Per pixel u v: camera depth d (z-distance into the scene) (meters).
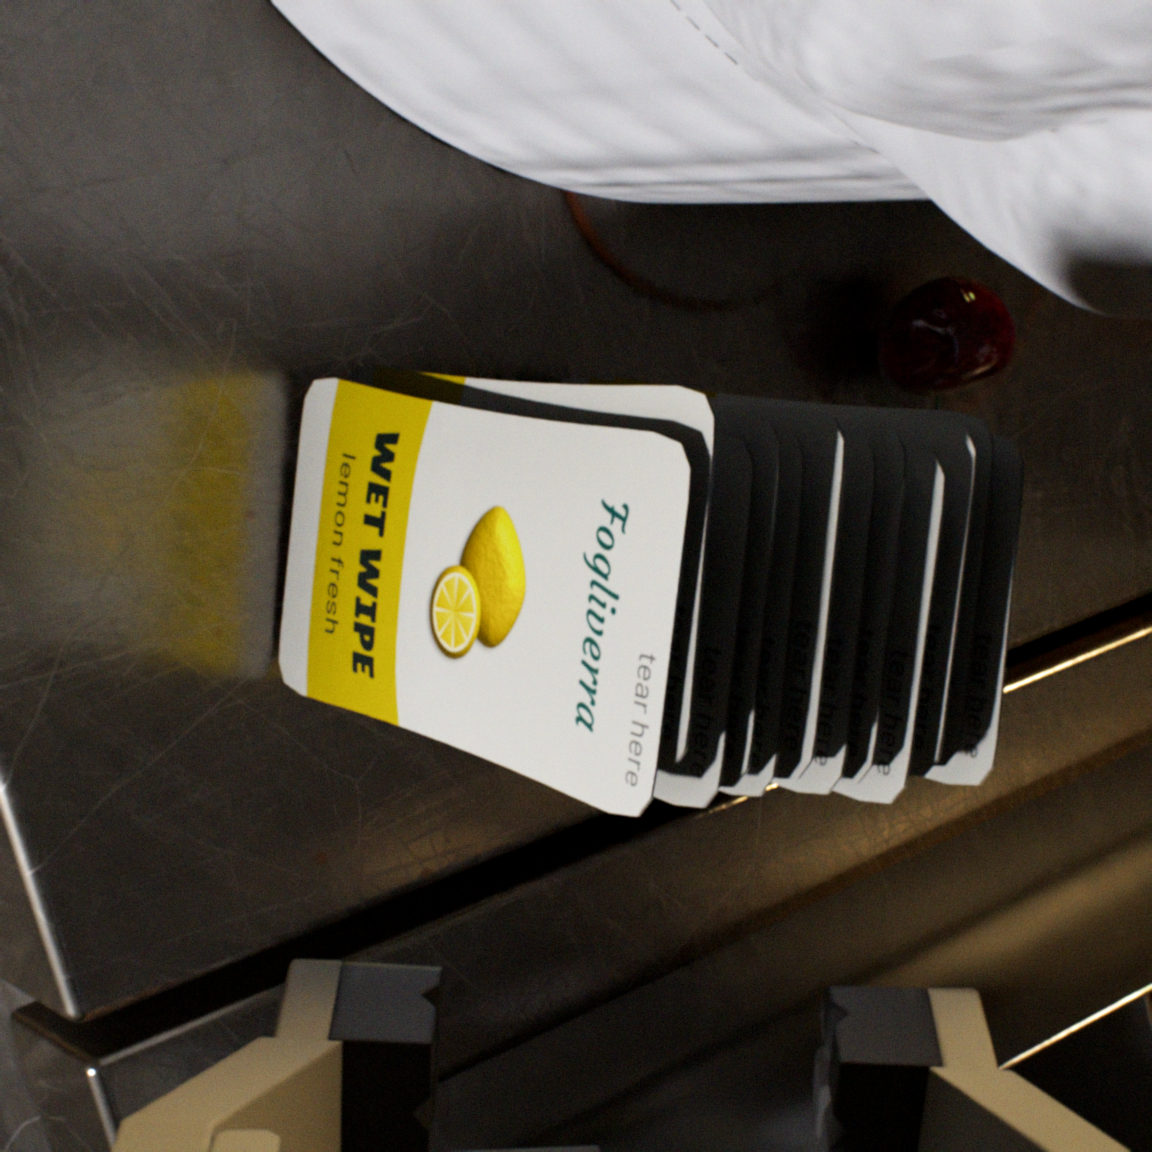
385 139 0.407
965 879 0.466
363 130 0.404
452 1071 0.437
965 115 0.270
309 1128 0.241
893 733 0.348
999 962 0.431
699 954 0.462
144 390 0.391
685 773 0.336
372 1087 0.245
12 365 0.379
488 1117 0.415
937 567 0.348
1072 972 0.422
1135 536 0.506
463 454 0.361
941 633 0.348
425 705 0.369
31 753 0.389
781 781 0.351
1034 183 0.283
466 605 0.358
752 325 0.450
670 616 0.323
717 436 0.332
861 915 0.460
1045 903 0.449
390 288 0.411
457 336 0.418
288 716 0.411
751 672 0.332
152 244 0.388
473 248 0.418
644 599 0.326
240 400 0.399
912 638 0.345
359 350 0.409
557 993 0.446
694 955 0.461
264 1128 0.234
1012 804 0.498
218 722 0.405
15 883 0.396
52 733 0.390
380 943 0.427
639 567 0.327
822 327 0.458
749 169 0.370
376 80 0.395
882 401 0.467
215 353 0.396
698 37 0.326
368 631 0.381
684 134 0.361
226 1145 0.223
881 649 0.342
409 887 0.428
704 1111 0.402
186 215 0.390
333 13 0.382
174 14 0.385
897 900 0.463
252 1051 0.239
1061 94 0.255
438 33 0.367
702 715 0.333
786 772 0.341
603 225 0.430
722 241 0.444
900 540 0.347
